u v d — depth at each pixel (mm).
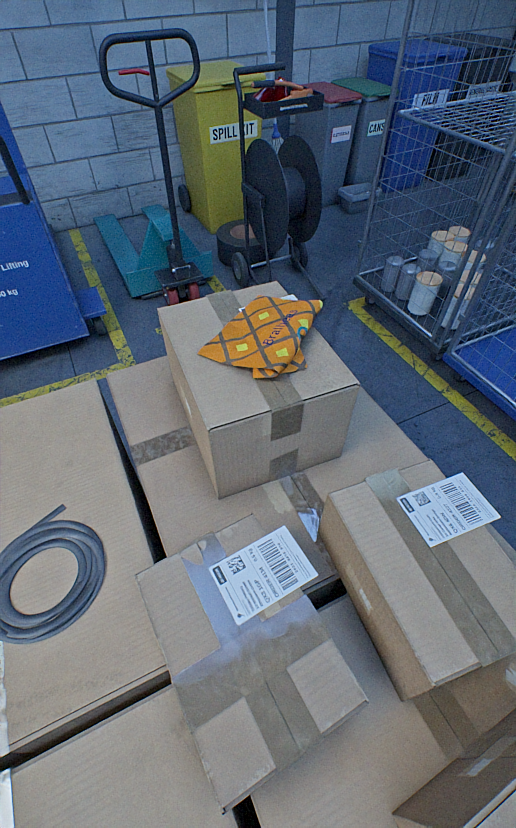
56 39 2420
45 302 1876
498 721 467
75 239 3046
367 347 2165
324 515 568
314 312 639
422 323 2009
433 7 3182
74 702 487
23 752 486
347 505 517
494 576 456
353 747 455
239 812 484
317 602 635
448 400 1904
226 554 478
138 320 2366
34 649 525
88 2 2373
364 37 3119
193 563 472
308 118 3019
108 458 720
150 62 1521
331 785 434
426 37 3313
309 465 689
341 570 560
